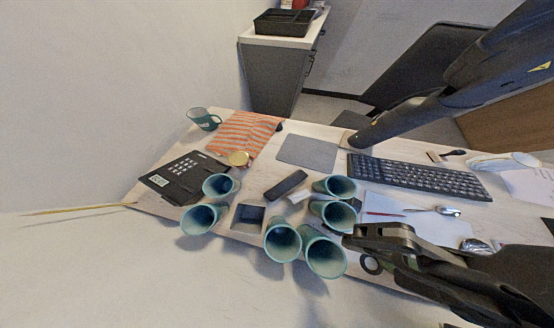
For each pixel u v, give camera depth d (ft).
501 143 3.533
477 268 0.208
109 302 0.404
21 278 0.410
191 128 1.570
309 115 4.964
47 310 0.351
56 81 0.688
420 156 1.343
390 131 0.954
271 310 0.511
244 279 0.638
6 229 0.585
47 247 0.545
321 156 1.335
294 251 0.674
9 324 0.310
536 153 2.981
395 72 2.017
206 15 1.353
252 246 0.994
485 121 3.986
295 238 0.748
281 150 1.377
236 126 1.490
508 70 0.462
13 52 0.567
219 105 2.155
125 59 0.904
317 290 0.687
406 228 0.273
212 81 1.793
